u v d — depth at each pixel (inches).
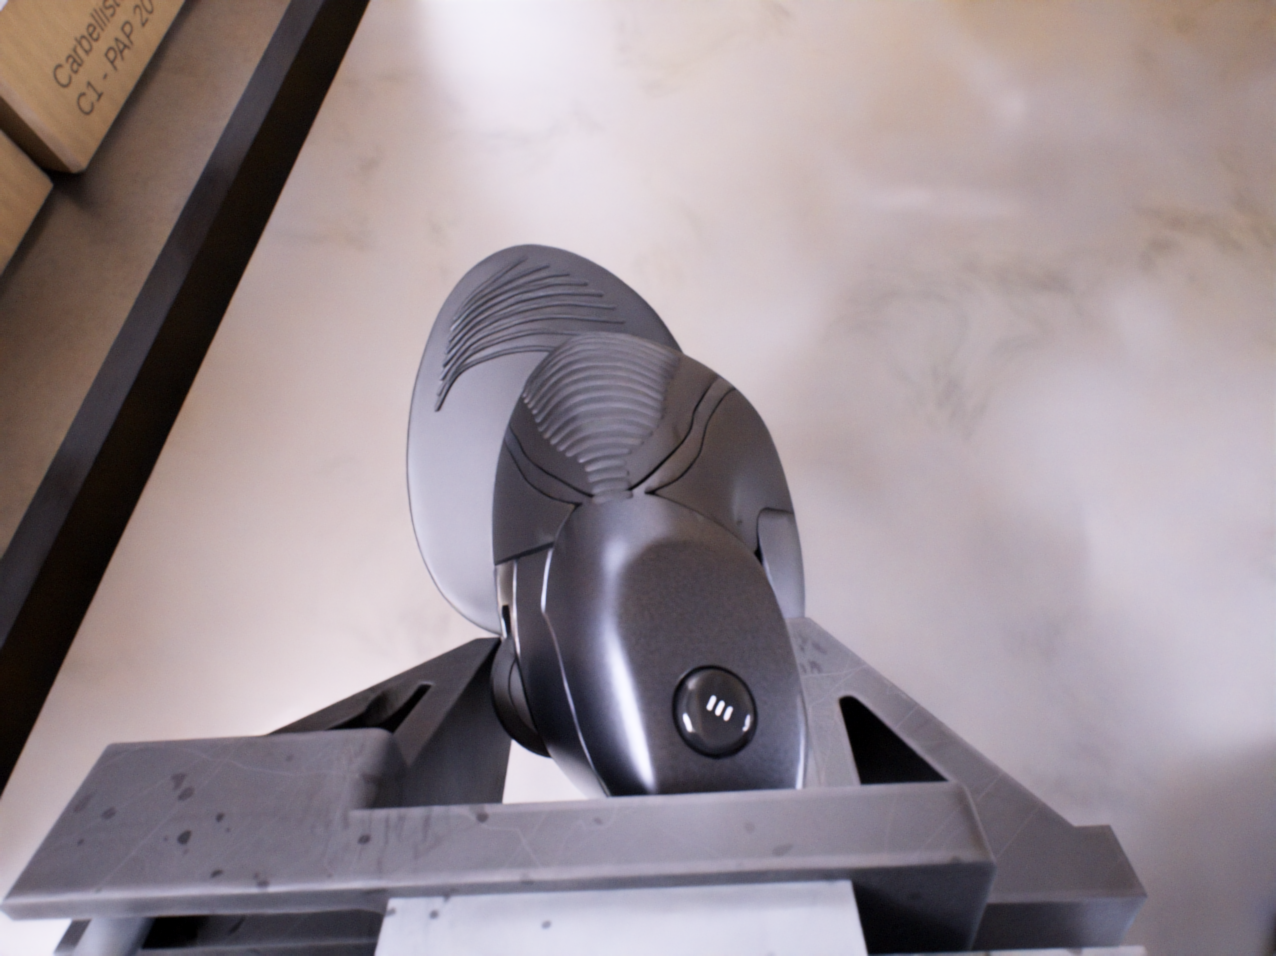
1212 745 8.65
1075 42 12.66
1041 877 3.25
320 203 10.89
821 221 11.12
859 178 11.44
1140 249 11.16
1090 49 12.61
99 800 2.90
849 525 9.44
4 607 8.91
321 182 11.03
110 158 10.86
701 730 2.94
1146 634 9.09
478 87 11.80
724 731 2.96
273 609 8.80
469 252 10.69
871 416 10.00
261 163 12.95
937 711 8.67
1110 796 8.42
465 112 11.61
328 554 9.06
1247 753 8.64
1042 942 3.40
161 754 3.05
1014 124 11.95
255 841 2.70
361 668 8.60
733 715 3.00
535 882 2.50
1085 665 8.93
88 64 10.37
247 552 9.03
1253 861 8.23
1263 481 9.88
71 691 8.40
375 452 9.55
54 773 8.09
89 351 9.73
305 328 10.15
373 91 11.69
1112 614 9.16
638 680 3.02
